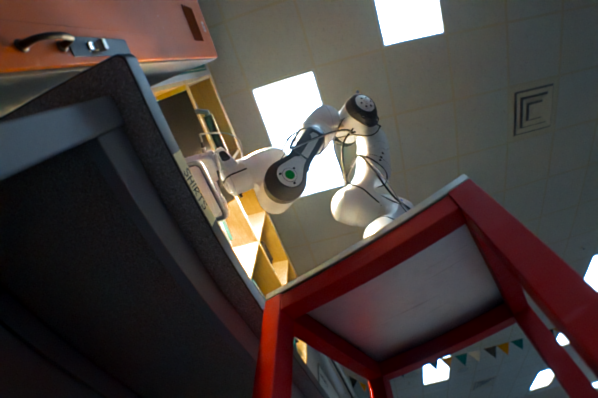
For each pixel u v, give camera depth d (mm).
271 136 2479
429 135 2503
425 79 2252
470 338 488
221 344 527
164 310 472
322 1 1950
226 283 434
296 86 2270
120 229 379
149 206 322
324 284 397
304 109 2368
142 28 612
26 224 373
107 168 277
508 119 2420
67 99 284
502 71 2202
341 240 3074
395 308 480
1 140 159
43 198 350
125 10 553
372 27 2049
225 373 593
